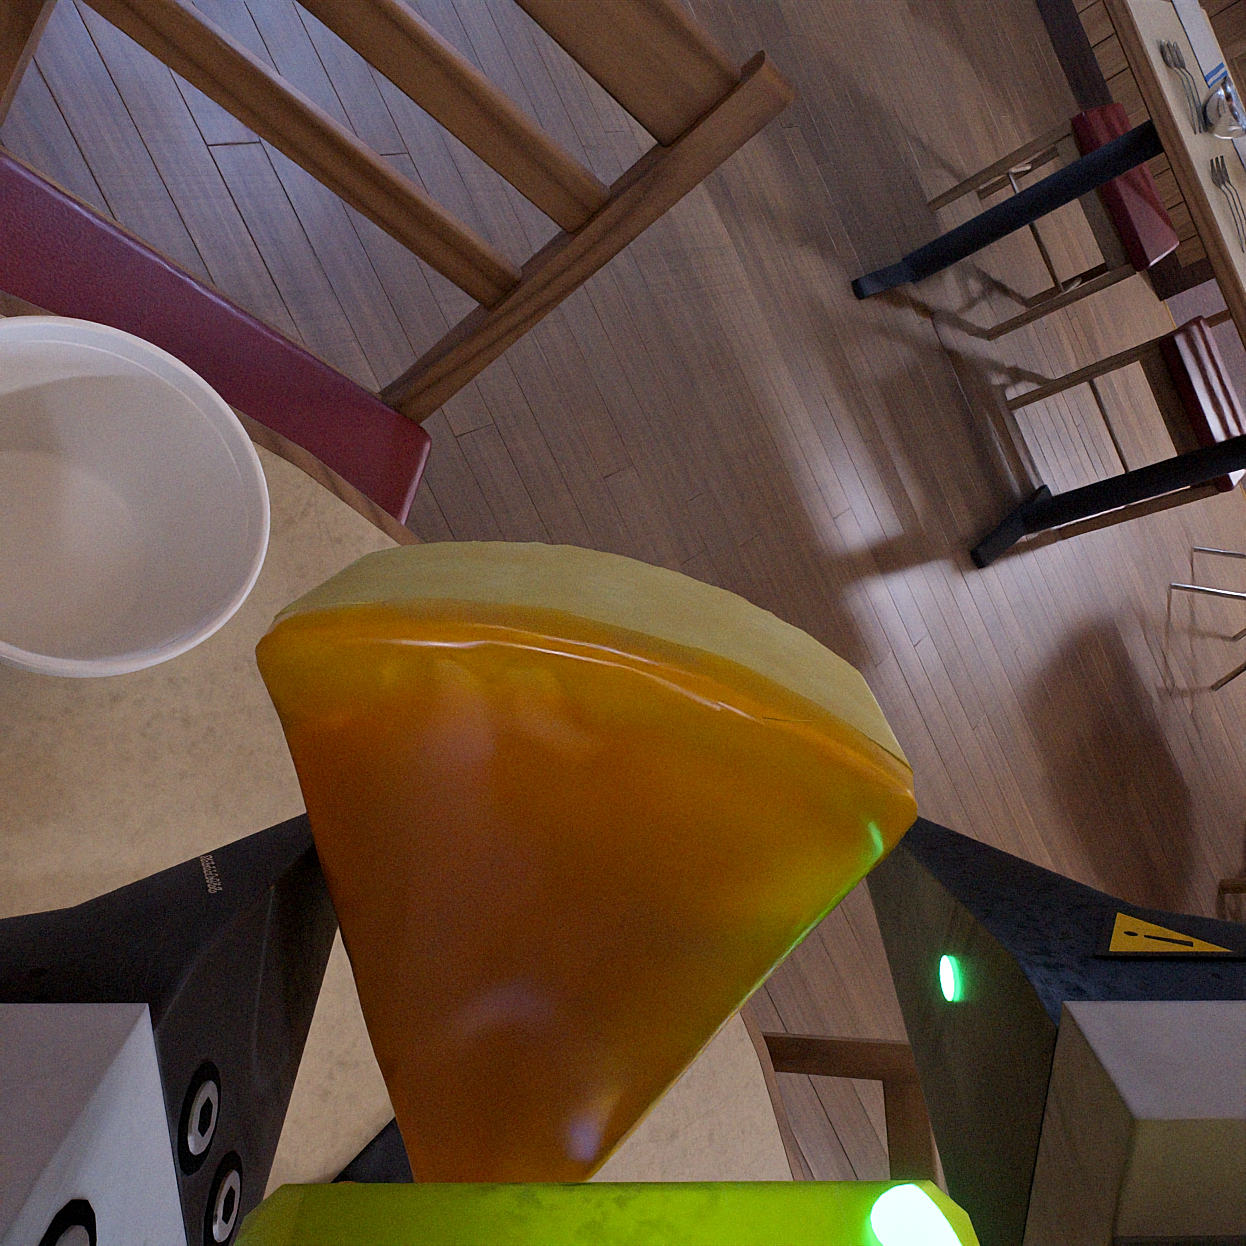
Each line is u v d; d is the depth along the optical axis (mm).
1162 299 4216
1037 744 2484
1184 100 1932
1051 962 84
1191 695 3291
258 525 351
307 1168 379
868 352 2411
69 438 370
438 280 1550
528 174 702
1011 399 2873
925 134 2987
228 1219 89
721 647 118
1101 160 2224
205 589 355
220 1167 88
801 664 128
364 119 1532
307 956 114
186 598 359
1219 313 2816
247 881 103
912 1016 113
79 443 372
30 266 686
